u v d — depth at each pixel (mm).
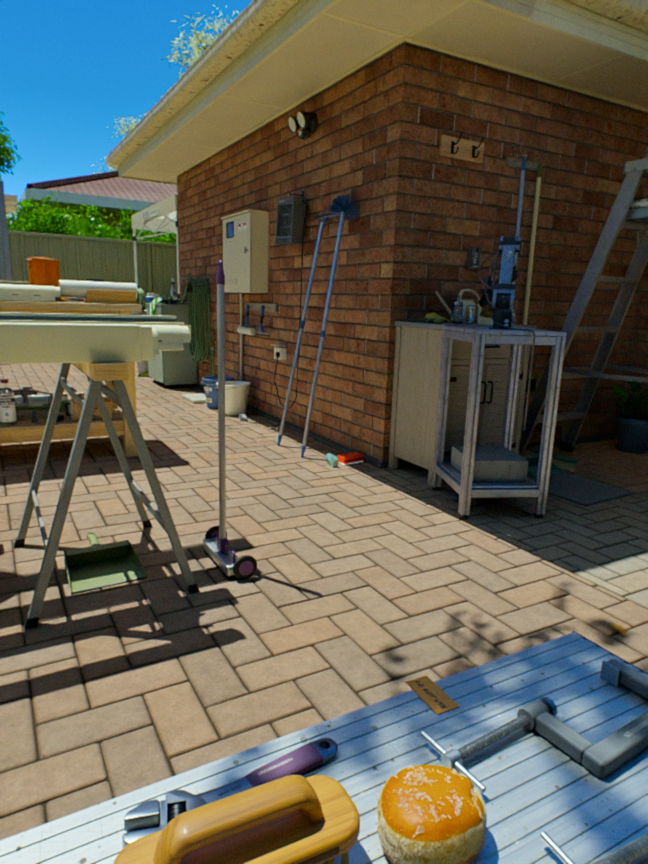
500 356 3172
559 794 542
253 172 4669
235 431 4293
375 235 3310
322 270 3856
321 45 3077
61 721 1329
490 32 2879
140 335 1638
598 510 2847
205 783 539
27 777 1175
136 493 2283
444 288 3398
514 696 673
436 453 3009
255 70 3438
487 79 3247
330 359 3859
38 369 7394
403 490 3050
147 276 9856
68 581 1934
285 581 2019
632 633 1768
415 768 507
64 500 1662
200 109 4137
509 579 2089
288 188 4176
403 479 3240
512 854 480
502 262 2675
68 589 1918
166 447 3769
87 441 3856
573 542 2449
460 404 3112
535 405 3610
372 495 2952
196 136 4874
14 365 7706
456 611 1857
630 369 3577
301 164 3984
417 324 3101
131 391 3450
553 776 561
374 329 3393
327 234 3768
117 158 6204
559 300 3890
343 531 2476
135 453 3535
